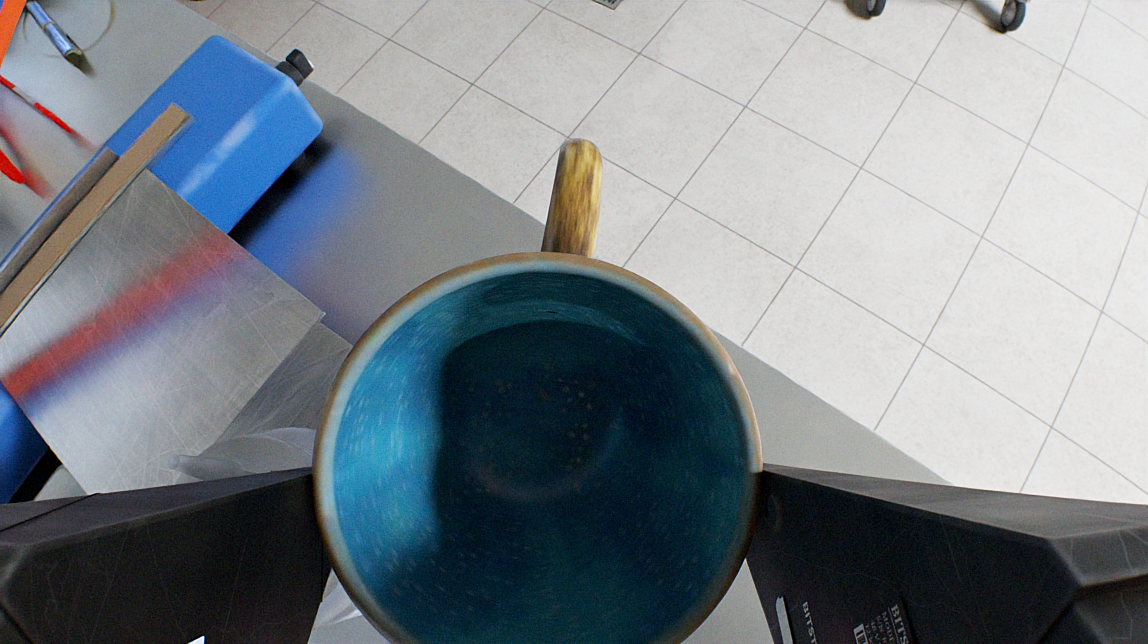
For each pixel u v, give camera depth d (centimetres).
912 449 113.9
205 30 45.2
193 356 28.8
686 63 147.9
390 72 157.1
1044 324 118.3
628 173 139.7
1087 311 118.0
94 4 48.5
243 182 35.9
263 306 29.2
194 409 27.9
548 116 147.1
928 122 135.9
